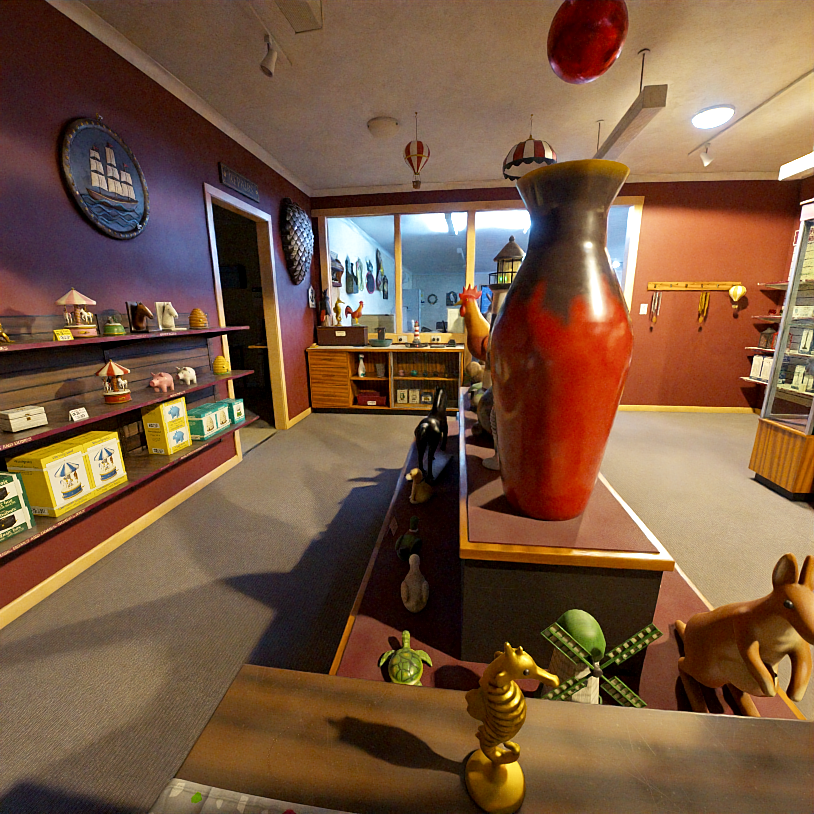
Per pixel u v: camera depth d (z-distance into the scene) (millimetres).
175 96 2318
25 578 1556
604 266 687
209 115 2627
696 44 1962
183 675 1275
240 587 1702
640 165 3711
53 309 1654
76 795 929
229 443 3031
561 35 1434
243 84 2328
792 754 350
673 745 365
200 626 1484
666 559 688
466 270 4476
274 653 1365
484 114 2750
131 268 2060
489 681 303
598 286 673
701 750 359
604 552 712
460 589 1038
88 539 1845
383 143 3227
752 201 3916
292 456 3276
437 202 4342
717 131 2954
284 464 3104
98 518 1899
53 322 1647
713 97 2470
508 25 1859
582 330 663
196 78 2247
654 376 4504
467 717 399
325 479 2817
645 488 2605
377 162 3644
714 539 2003
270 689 431
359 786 338
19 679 1242
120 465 1725
